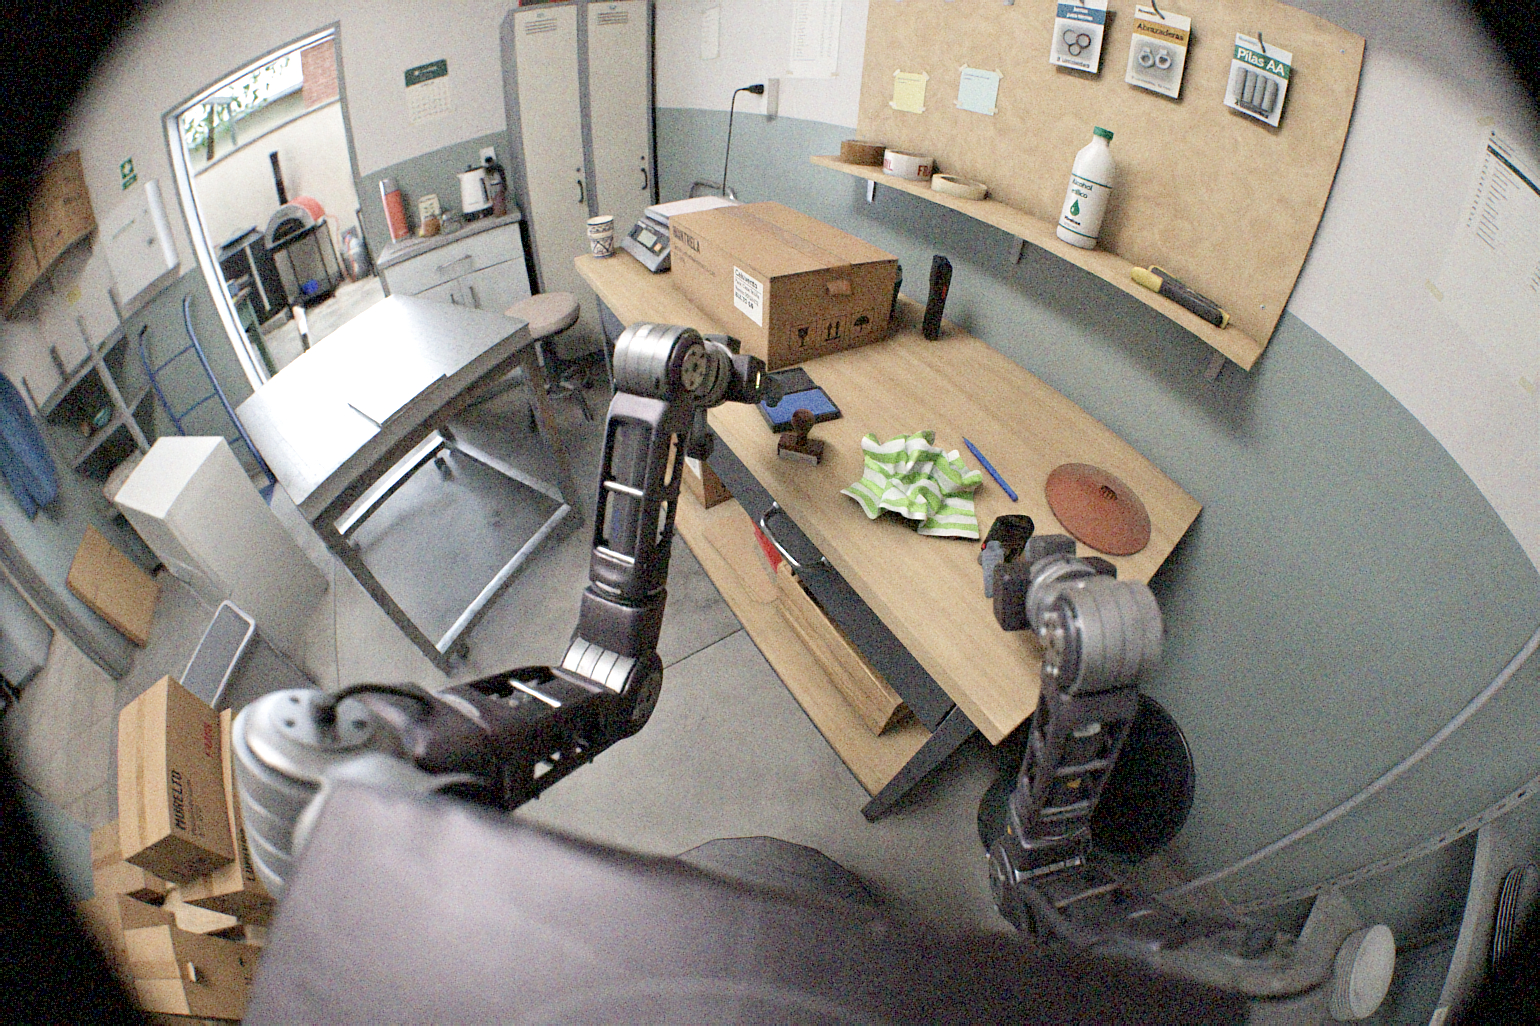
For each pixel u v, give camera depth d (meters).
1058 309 0.836
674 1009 0.073
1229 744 0.759
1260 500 0.616
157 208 0.604
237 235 2.299
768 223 0.943
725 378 0.492
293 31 0.663
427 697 0.236
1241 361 0.478
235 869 0.380
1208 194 0.490
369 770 0.135
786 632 1.282
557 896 0.088
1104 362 0.800
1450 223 0.180
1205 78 0.387
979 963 0.082
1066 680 0.267
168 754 0.353
